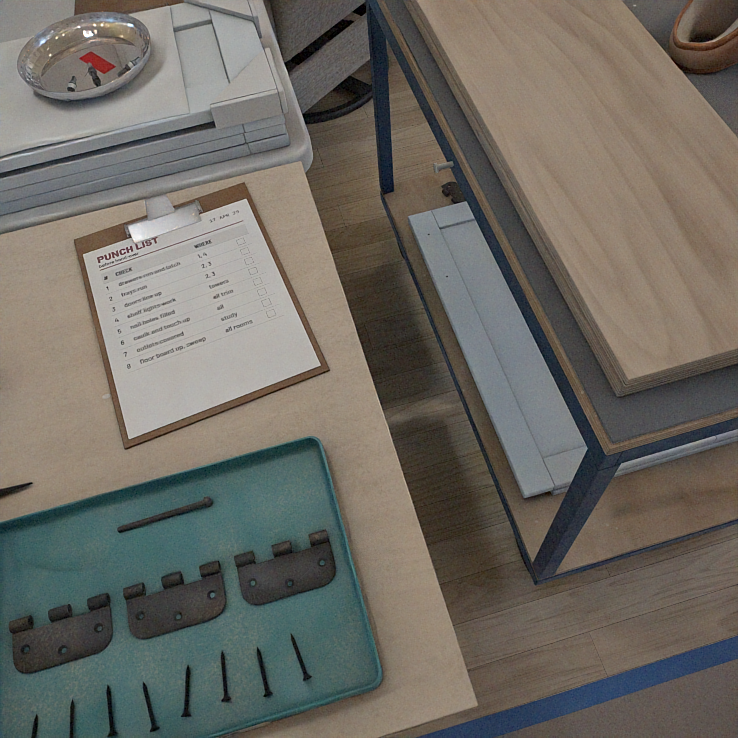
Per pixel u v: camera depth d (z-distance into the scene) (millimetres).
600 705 1258
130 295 824
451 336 1462
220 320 796
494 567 1400
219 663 602
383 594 627
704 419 739
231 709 582
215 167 961
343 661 596
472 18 1066
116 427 736
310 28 1851
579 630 1327
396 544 650
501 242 896
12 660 615
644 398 751
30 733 583
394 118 2128
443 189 1671
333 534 655
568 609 1348
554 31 1036
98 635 618
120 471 709
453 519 1457
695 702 1250
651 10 1109
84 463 716
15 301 836
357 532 659
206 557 652
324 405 733
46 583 649
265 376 752
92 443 728
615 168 880
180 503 682
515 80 983
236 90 899
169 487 690
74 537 671
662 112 929
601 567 1386
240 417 732
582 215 843
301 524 662
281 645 606
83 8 1186
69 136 882
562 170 885
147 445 722
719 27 1033
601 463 763
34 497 700
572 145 907
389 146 1570
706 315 756
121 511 682
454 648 599
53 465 717
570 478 1241
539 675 1291
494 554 1413
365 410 727
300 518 666
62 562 659
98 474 709
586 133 917
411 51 1096
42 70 955
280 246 853
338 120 2141
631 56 994
